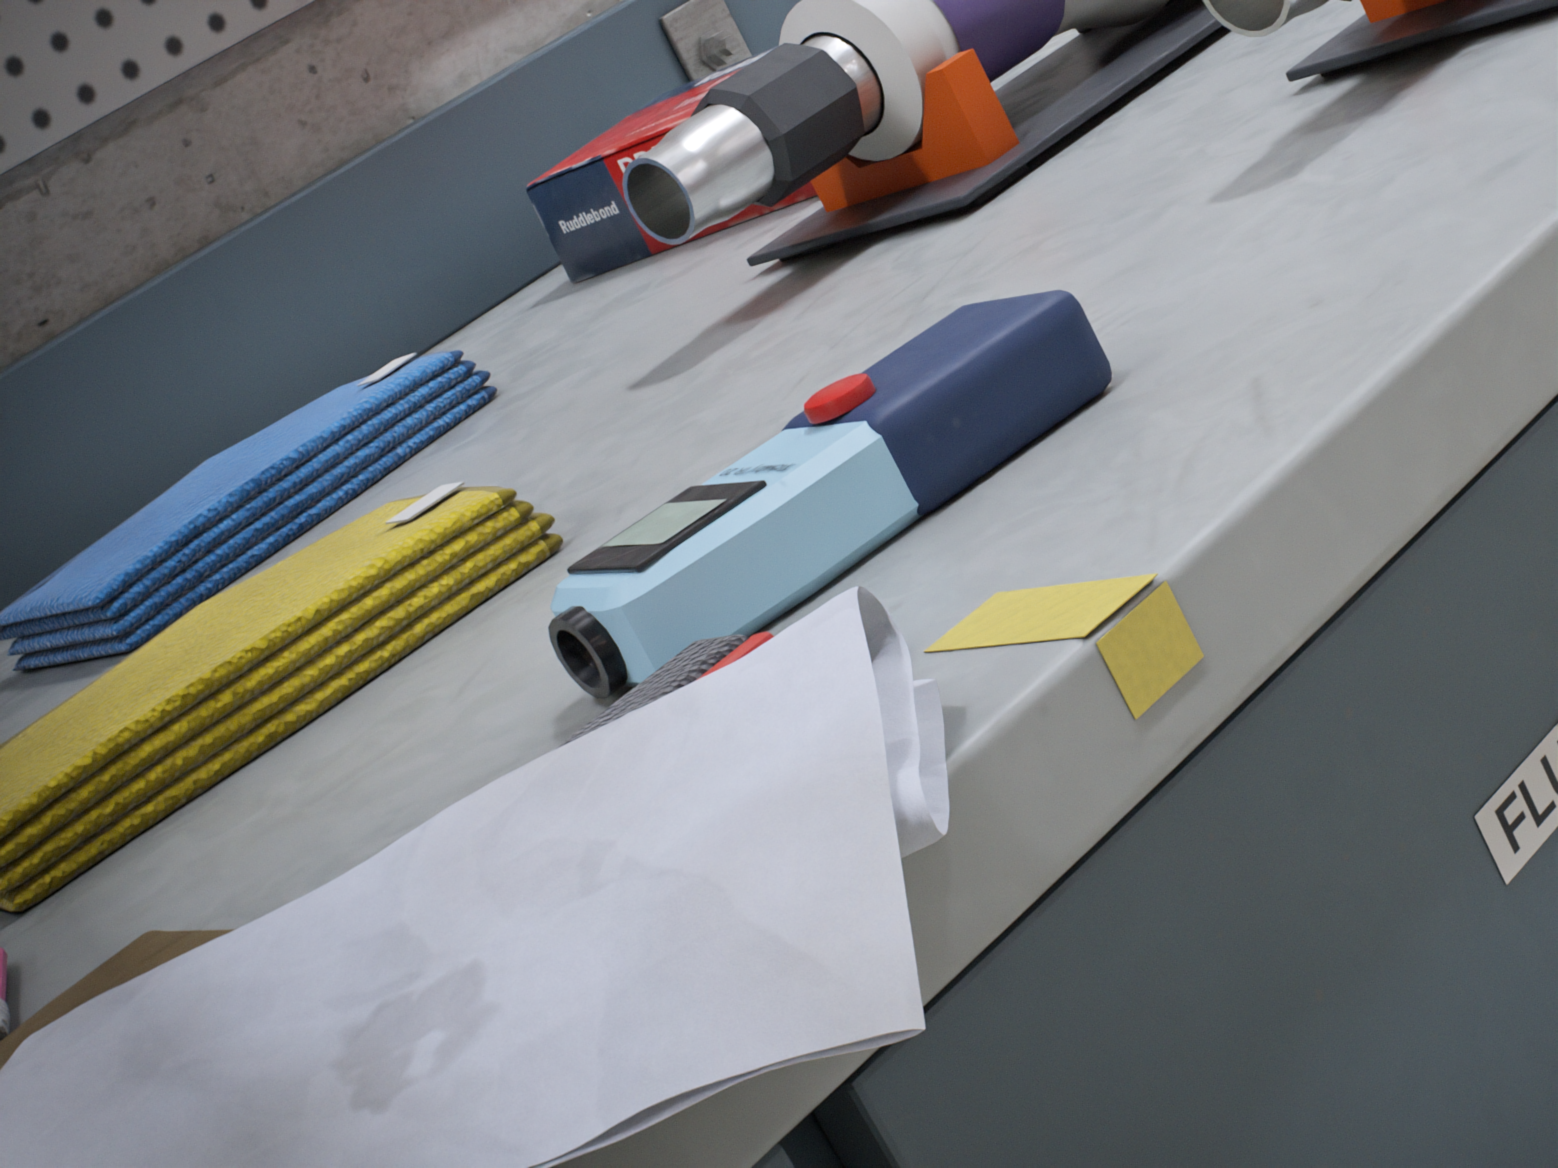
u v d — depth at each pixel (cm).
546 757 60.4
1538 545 73.7
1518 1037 70.3
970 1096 59.0
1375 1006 67.2
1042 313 77.3
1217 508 65.7
